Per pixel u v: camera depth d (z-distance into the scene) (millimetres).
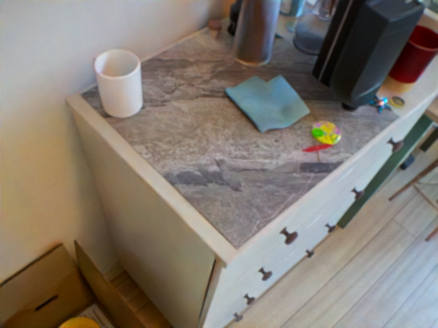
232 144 662
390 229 1689
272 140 669
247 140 667
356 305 1517
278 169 638
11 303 1098
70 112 772
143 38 756
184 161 642
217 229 581
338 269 1591
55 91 707
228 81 740
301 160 649
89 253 1280
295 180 628
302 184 625
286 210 602
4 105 653
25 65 624
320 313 1499
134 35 735
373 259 1616
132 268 1305
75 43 659
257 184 622
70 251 1183
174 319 1245
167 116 691
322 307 1511
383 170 1306
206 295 776
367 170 961
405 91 739
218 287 705
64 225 1057
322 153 657
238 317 1263
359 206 1511
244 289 988
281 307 1509
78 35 651
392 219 1715
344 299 1528
